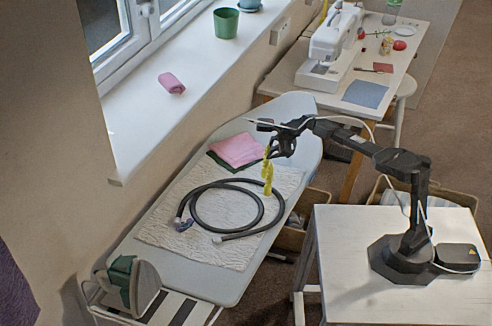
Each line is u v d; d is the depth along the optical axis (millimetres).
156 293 1468
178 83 1727
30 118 1092
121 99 1743
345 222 1761
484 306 1546
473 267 1613
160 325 1434
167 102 1736
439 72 3732
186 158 1998
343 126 3293
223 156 1856
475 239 1721
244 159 1856
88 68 1206
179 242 1612
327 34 2185
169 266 1551
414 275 1608
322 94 2359
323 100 2328
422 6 2877
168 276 1526
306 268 2124
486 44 4009
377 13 2888
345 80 2438
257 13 2165
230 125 2008
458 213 1799
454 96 3536
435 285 1594
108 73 1734
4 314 970
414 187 1407
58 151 1228
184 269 1544
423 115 3386
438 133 3264
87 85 1229
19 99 1040
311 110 2083
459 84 3634
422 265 1571
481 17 4301
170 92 1735
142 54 1874
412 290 1580
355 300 1552
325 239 1709
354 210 1799
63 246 1423
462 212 1802
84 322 1745
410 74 3238
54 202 1298
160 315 1455
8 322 994
